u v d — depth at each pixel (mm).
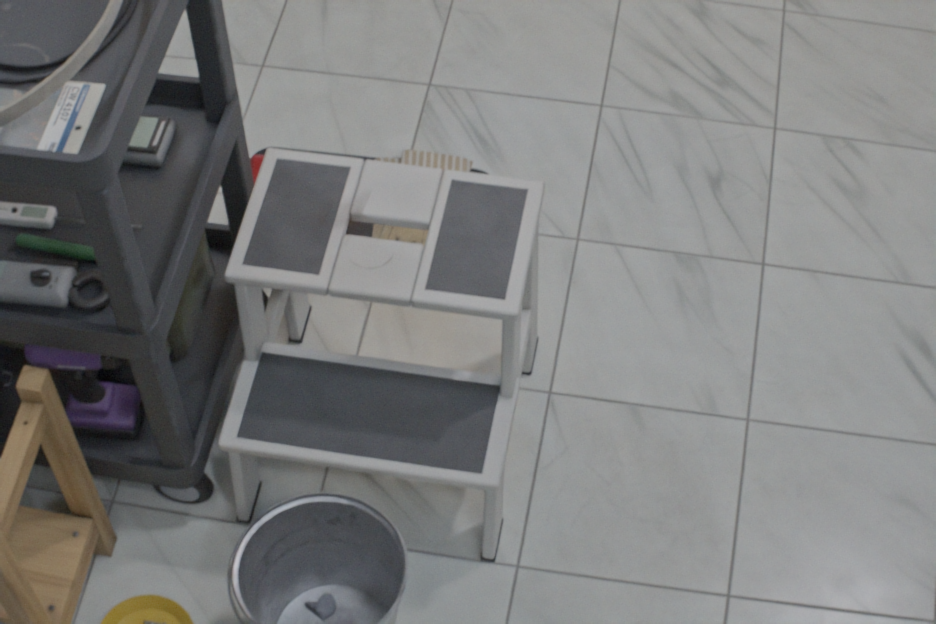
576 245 2724
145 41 1842
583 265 2698
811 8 3047
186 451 2253
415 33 3014
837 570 2367
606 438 2506
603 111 2896
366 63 2971
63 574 2237
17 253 2140
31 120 1831
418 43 2999
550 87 2931
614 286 2673
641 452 2491
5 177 1783
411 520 2428
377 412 2290
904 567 2367
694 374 2571
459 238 2212
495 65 2964
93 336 2023
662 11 3043
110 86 1859
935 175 2805
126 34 1908
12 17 1932
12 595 2023
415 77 2949
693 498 2443
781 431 2508
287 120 2893
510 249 2200
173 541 2410
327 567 2325
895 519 2414
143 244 2145
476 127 2877
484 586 2363
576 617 2332
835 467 2469
